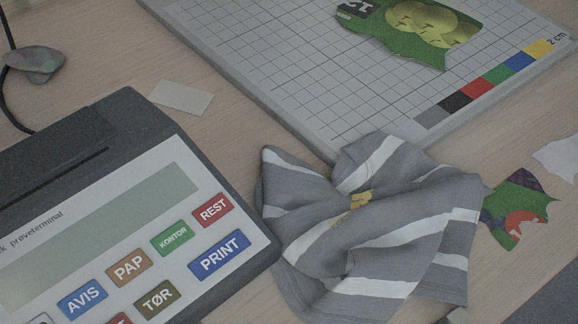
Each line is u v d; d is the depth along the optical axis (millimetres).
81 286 545
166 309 562
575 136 770
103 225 566
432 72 798
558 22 901
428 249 618
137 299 557
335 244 620
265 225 619
